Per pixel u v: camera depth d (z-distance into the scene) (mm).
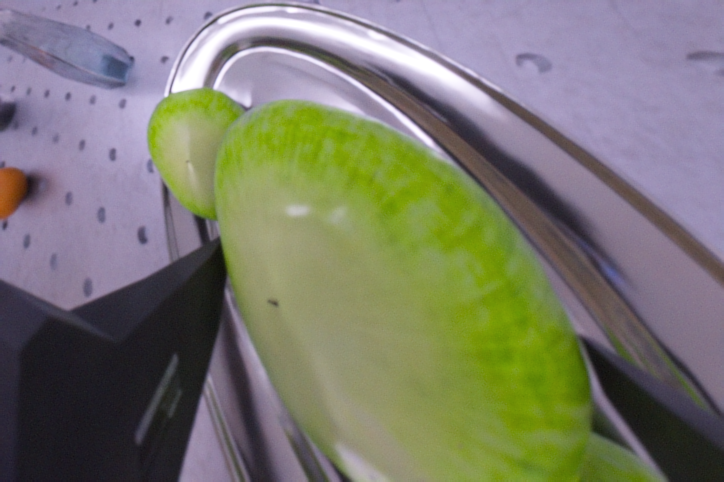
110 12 371
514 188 121
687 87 114
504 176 124
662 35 123
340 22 188
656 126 114
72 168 281
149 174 231
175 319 63
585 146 110
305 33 200
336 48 185
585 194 108
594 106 125
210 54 238
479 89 137
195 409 61
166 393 56
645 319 93
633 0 132
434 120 145
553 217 112
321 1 217
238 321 152
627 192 102
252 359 142
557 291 109
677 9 124
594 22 136
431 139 148
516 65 144
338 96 180
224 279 84
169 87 236
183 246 179
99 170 261
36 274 248
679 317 90
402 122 158
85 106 313
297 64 204
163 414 54
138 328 54
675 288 92
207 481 138
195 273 72
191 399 61
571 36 138
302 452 122
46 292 234
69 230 249
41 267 248
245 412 132
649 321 93
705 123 109
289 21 210
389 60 164
